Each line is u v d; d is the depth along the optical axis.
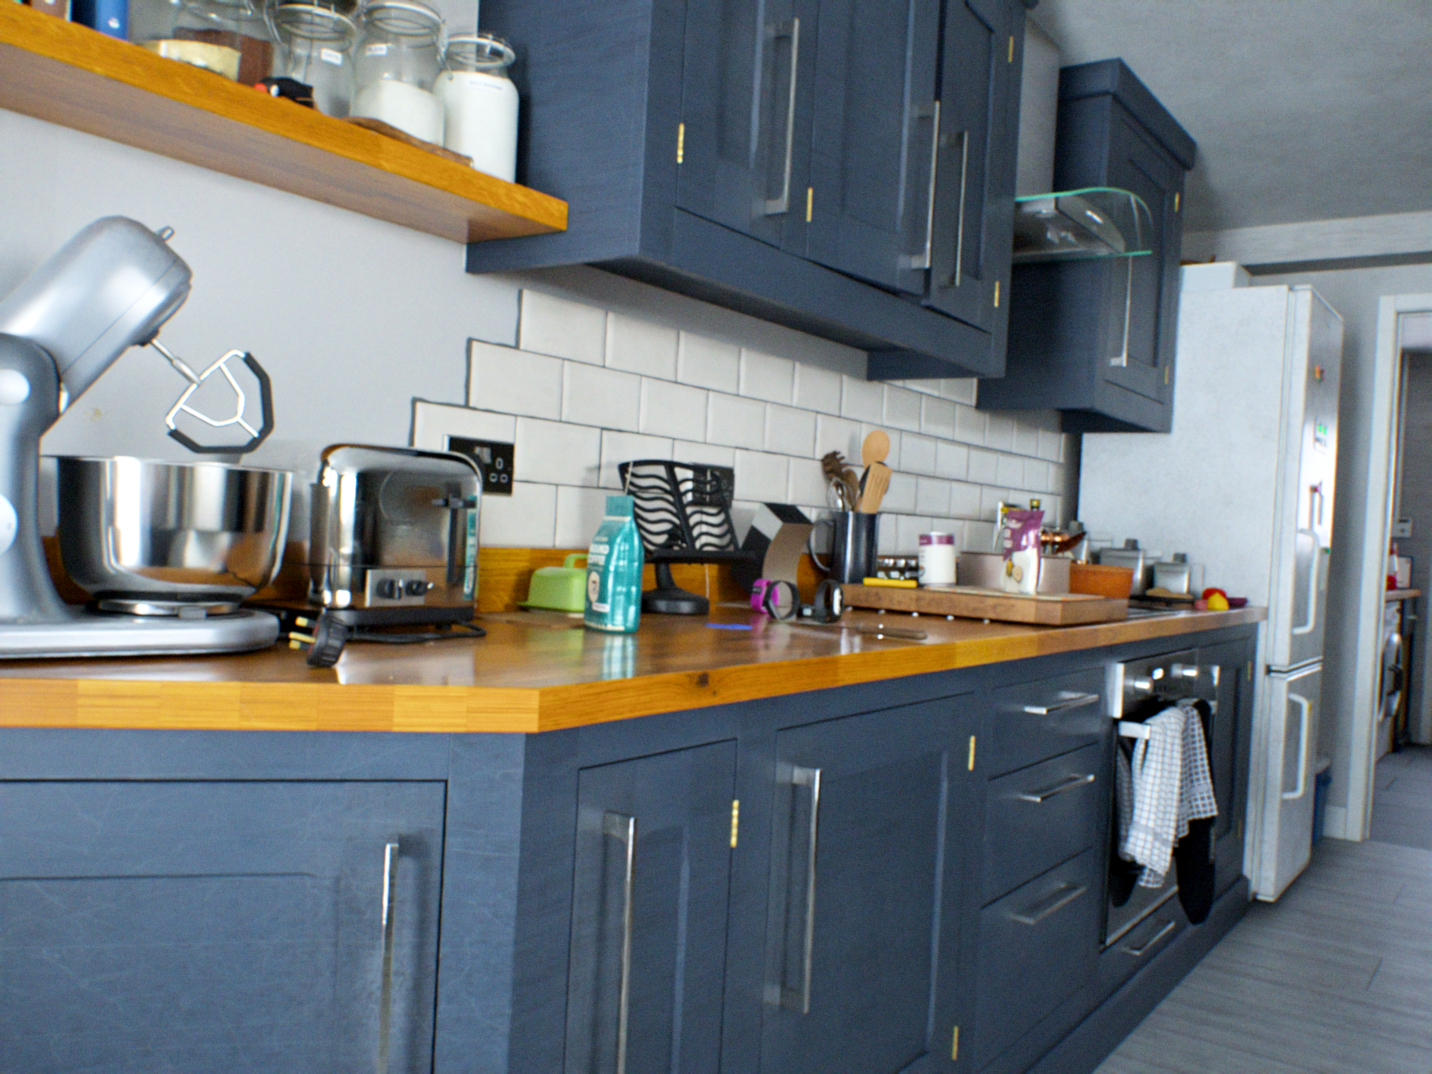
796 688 1.427
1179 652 2.860
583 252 1.680
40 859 1.001
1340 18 2.813
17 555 1.058
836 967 1.614
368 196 1.565
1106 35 2.976
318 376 1.620
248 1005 1.053
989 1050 2.049
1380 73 3.118
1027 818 2.135
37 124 1.313
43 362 1.072
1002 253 2.612
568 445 2.009
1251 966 3.138
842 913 1.620
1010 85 2.598
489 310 1.863
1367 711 4.581
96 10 1.184
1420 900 3.837
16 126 1.296
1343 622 4.646
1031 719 2.125
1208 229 4.714
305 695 1.024
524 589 1.932
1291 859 3.780
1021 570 2.357
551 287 1.971
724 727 1.354
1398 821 4.990
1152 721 2.492
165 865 1.025
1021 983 2.155
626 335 2.115
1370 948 3.335
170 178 1.438
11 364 1.048
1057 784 2.252
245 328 1.528
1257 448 3.623
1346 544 4.644
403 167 1.460
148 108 1.257
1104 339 3.185
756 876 1.425
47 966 1.013
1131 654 2.584
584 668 1.228
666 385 2.215
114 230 1.133
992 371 2.602
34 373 1.062
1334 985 3.031
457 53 1.670
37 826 1.000
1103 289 3.157
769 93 1.856
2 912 1.003
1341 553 4.654
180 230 1.451
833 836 1.589
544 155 1.726
